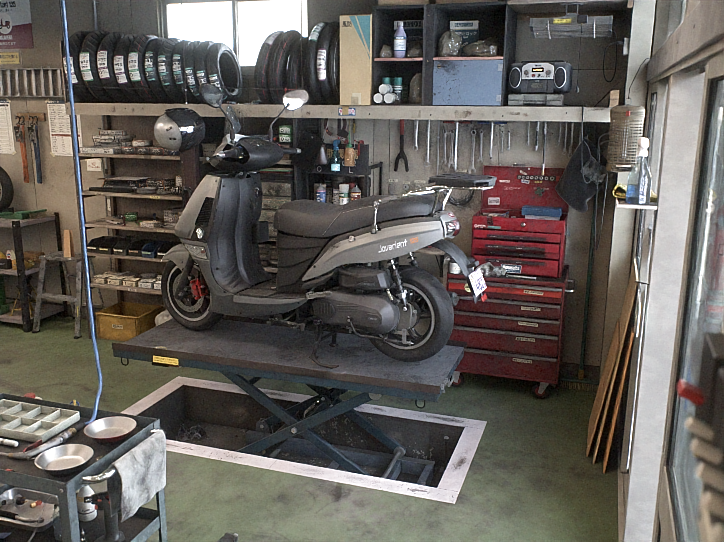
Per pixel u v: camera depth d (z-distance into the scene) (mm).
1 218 5488
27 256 5664
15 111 5582
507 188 4449
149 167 5284
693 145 2305
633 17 3665
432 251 4421
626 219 3892
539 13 4166
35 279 5892
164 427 4324
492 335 4235
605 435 3702
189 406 4505
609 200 4297
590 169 4035
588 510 3118
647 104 3734
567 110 3850
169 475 3389
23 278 5368
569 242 4427
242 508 3118
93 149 4956
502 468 3471
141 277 5357
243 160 3827
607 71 4144
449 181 3111
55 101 5437
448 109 4055
